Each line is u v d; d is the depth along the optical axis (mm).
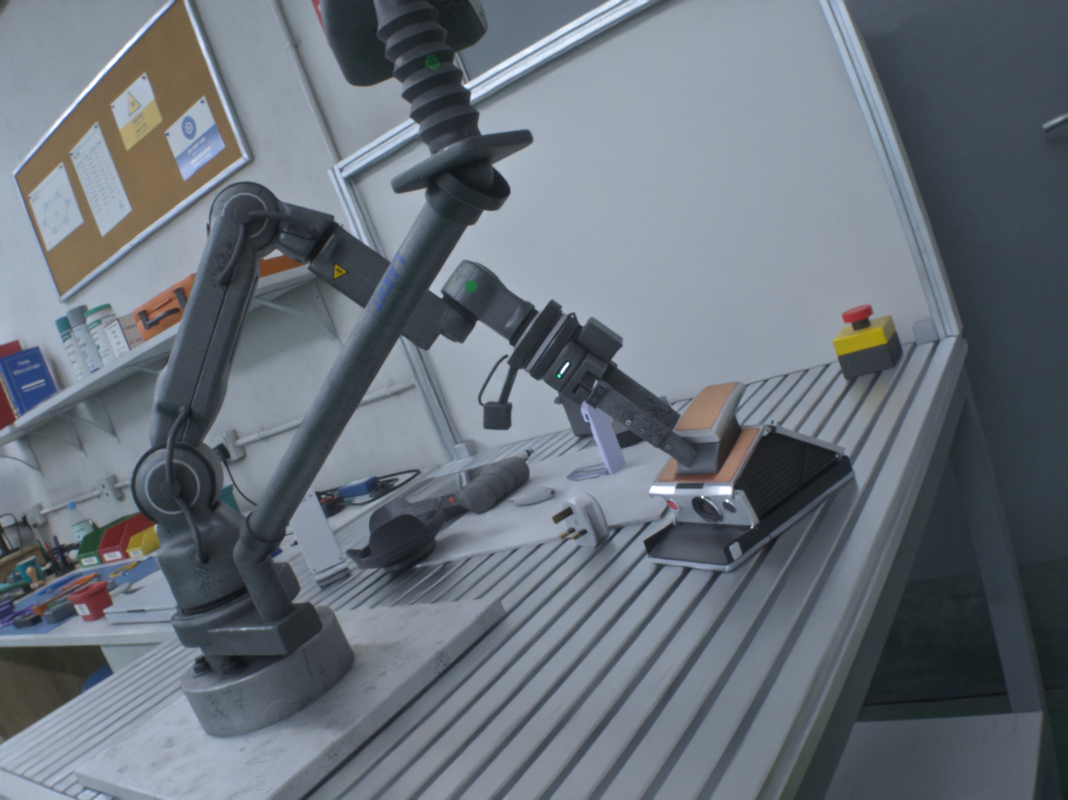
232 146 2091
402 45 415
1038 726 1082
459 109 421
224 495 2316
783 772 415
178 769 626
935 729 1183
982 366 1357
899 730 1220
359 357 494
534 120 1316
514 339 738
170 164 2241
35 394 2876
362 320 486
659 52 1171
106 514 3110
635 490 955
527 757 508
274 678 653
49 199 2629
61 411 2908
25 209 2724
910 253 1077
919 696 1606
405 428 2102
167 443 653
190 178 2214
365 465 2224
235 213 663
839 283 1144
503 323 732
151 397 2671
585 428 1349
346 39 459
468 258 1475
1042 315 1279
